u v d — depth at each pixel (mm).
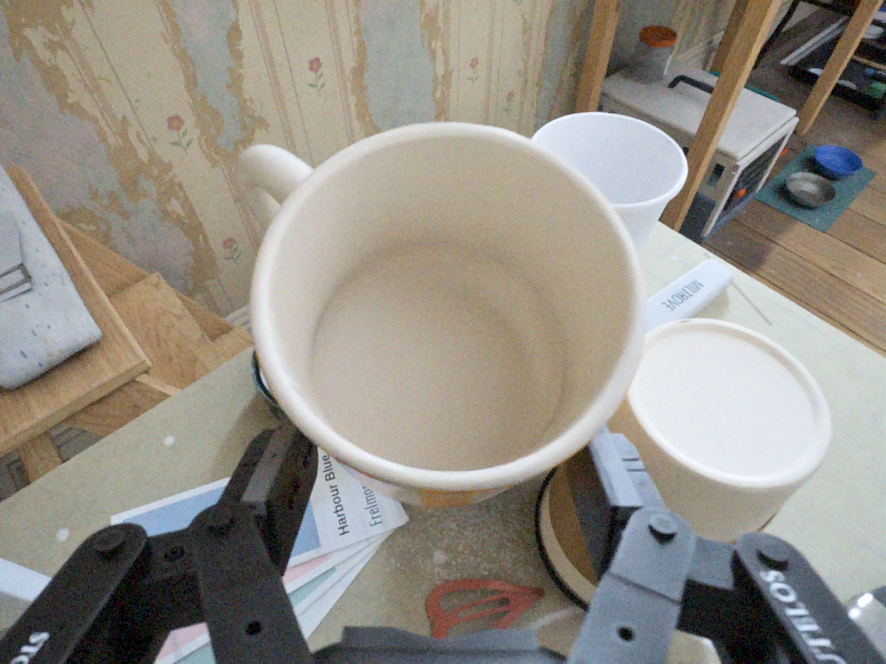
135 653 100
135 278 859
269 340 109
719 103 1199
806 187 1673
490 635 85
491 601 275
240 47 850
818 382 351
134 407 536
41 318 465
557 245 146
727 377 185
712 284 384
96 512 305
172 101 830
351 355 189
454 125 127
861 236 1558
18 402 465
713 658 259
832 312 1390
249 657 74
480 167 137
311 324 154
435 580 282
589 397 121
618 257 121
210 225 1011
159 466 322
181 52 797
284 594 84
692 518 177
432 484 101
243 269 1130
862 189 1680
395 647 83
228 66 856
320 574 282
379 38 1012
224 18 808
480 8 1133
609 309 128
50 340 460
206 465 322
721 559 103
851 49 1614
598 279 133
